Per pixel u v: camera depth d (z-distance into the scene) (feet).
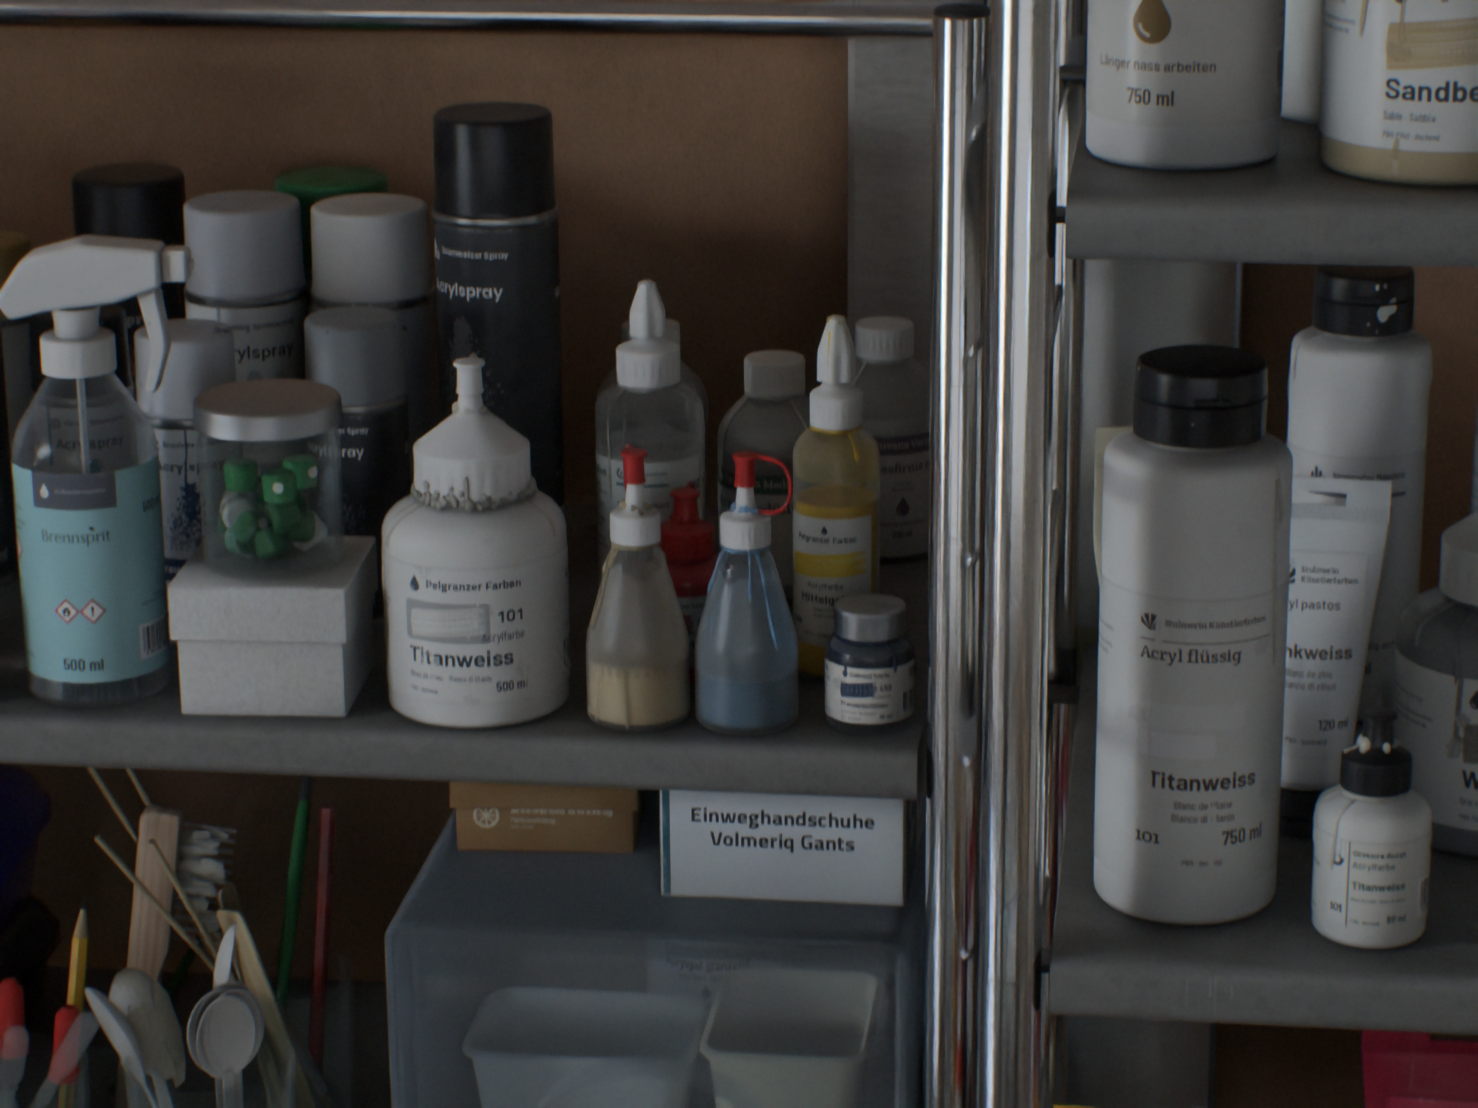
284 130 6.698
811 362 6.700
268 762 5.479
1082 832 4.935
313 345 5.803
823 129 6.563
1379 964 4.500
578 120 6.618
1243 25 4.291
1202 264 5.621
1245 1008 4.504
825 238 6.624
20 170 6.790
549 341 6.055
